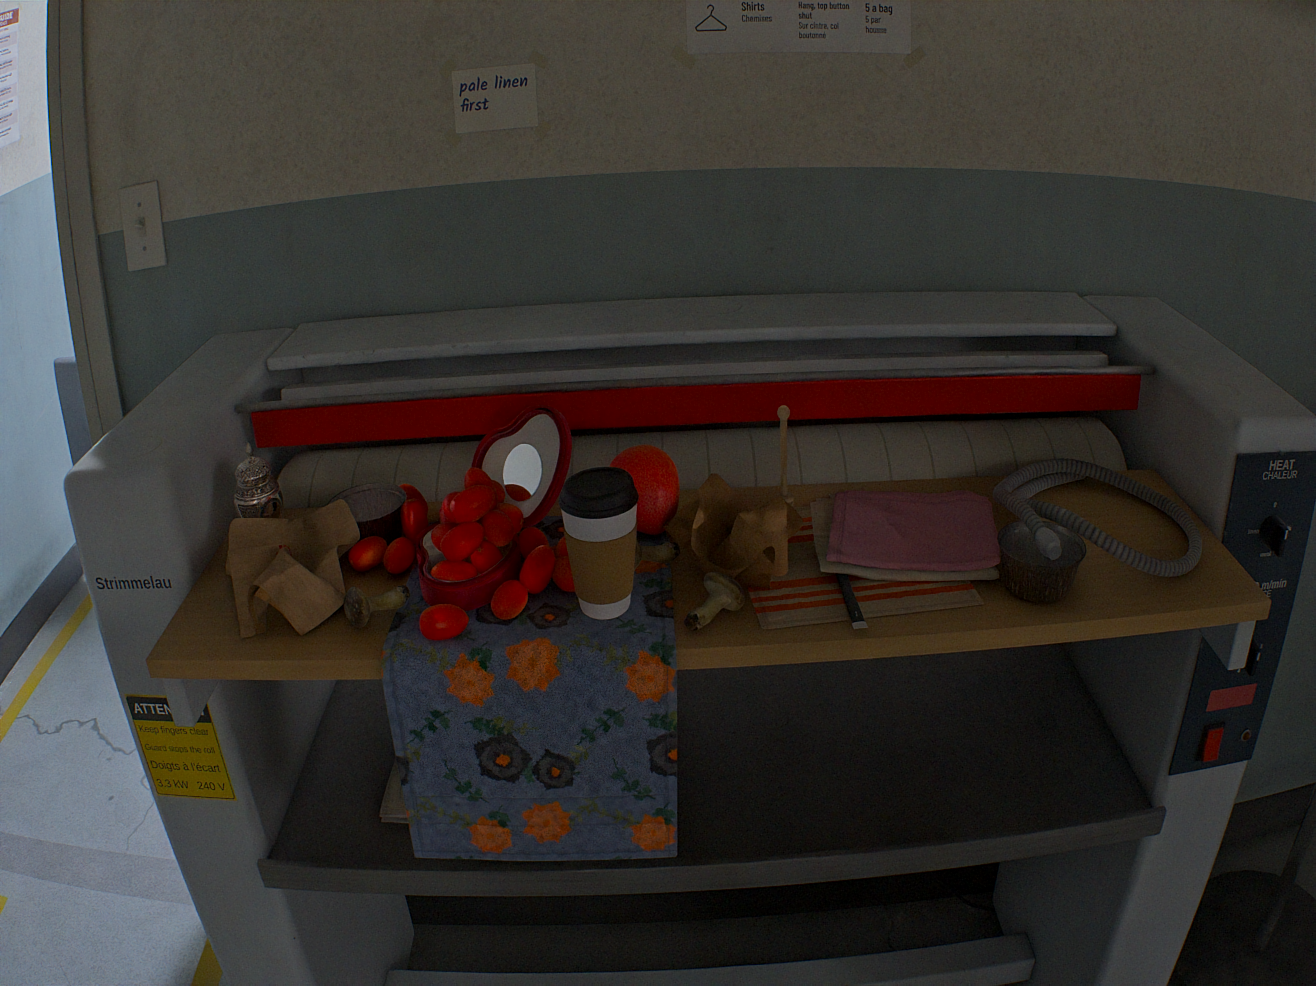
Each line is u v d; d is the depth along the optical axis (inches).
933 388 41.91
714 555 36.57
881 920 68.76
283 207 50.14
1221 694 39.72
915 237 51.93
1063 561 34.87
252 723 41.70
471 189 50.32
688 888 41.07
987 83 48.75
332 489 42.60
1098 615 32.71
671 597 34.66
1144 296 53.32
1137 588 34.03
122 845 74.55
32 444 104.36
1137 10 46.91
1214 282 52.98
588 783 33.70
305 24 46.44
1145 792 43.37
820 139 49.86
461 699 32.29
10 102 92.13
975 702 50.60
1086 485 41.40
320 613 33.91
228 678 32.36
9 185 95.09
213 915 43.29
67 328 112.76
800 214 51.36
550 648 32.20
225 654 32.40
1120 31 47.44
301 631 33.46
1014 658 53.72
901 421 48.46
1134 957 46.59
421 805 34.00
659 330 45.65
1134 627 32.66
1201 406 37.87
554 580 34.91
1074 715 48.98
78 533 35.30
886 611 33.59
